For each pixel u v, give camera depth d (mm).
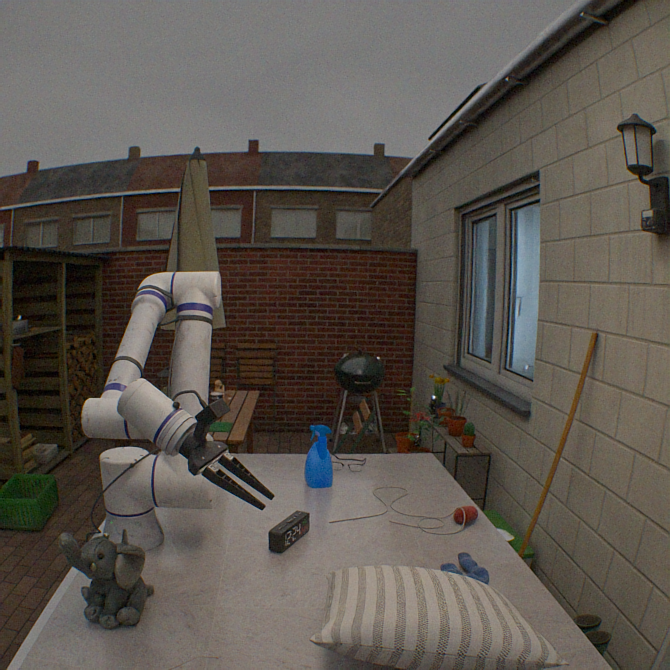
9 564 2479
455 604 908
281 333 5363
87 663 932
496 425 3134
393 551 1561
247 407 3375
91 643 1005
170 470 1462
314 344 5408
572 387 2189
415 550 1566
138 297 1528
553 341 2377
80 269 4984
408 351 5487
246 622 1170
